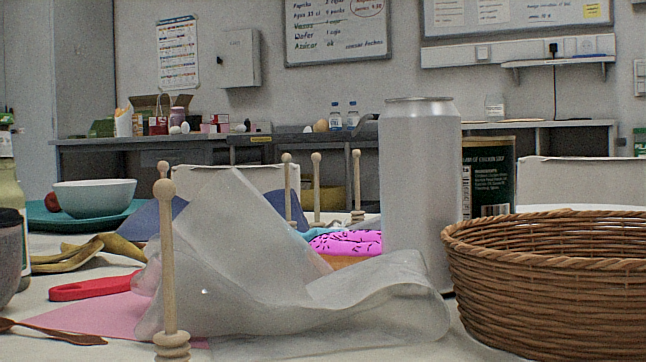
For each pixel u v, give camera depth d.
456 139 0.517
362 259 0.582
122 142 3.374
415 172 0.508
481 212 0.564
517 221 0.524
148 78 4.013
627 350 0.336
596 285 0.333
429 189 0.507
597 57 2.722
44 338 0.441
